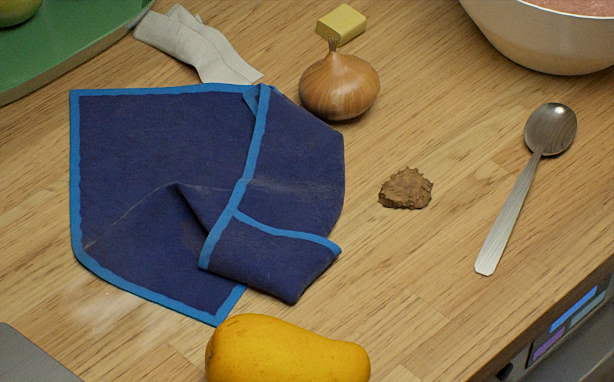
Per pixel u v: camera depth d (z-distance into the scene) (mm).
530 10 1267
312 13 1405
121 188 1244
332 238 1228
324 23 1373
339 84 1284
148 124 1294
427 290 1200
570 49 1296
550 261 1229
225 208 1208
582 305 1333
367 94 1287
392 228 1240
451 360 1157
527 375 1338
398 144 1303
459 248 1231
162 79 1334
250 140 1290
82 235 1208
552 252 1236
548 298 1204
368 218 1245
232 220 1204
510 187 1280
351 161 1286
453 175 1284
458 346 1167
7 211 1222
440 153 1300
